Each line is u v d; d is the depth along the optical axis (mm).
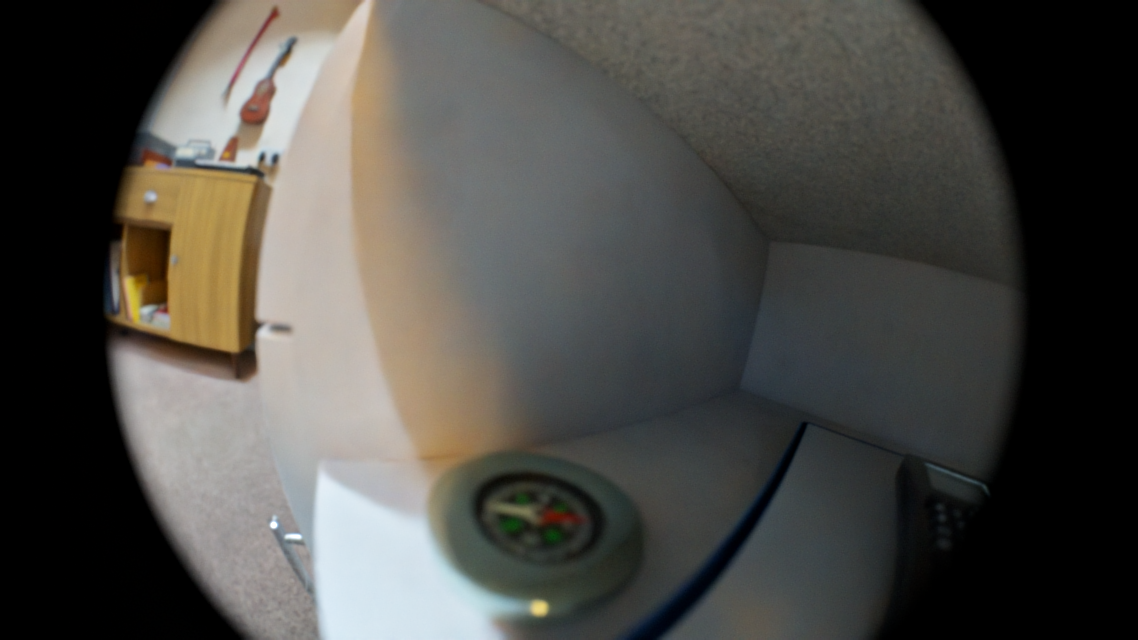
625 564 60
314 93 63
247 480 316
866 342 218
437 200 97
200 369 492
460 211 104
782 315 315
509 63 99
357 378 89
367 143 76
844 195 152
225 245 509
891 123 63
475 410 122
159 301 361
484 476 90
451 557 52
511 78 101
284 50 563
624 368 179
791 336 302
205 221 427
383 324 93
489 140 104
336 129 68
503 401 131
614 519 80
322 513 56
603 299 157
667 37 91
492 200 110
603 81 130
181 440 216
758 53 78
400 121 81
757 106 115
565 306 142
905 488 51
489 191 109
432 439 111
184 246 371
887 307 199
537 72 107
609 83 132
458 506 71
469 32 84
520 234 121
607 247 152
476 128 99
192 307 427
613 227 152
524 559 61
